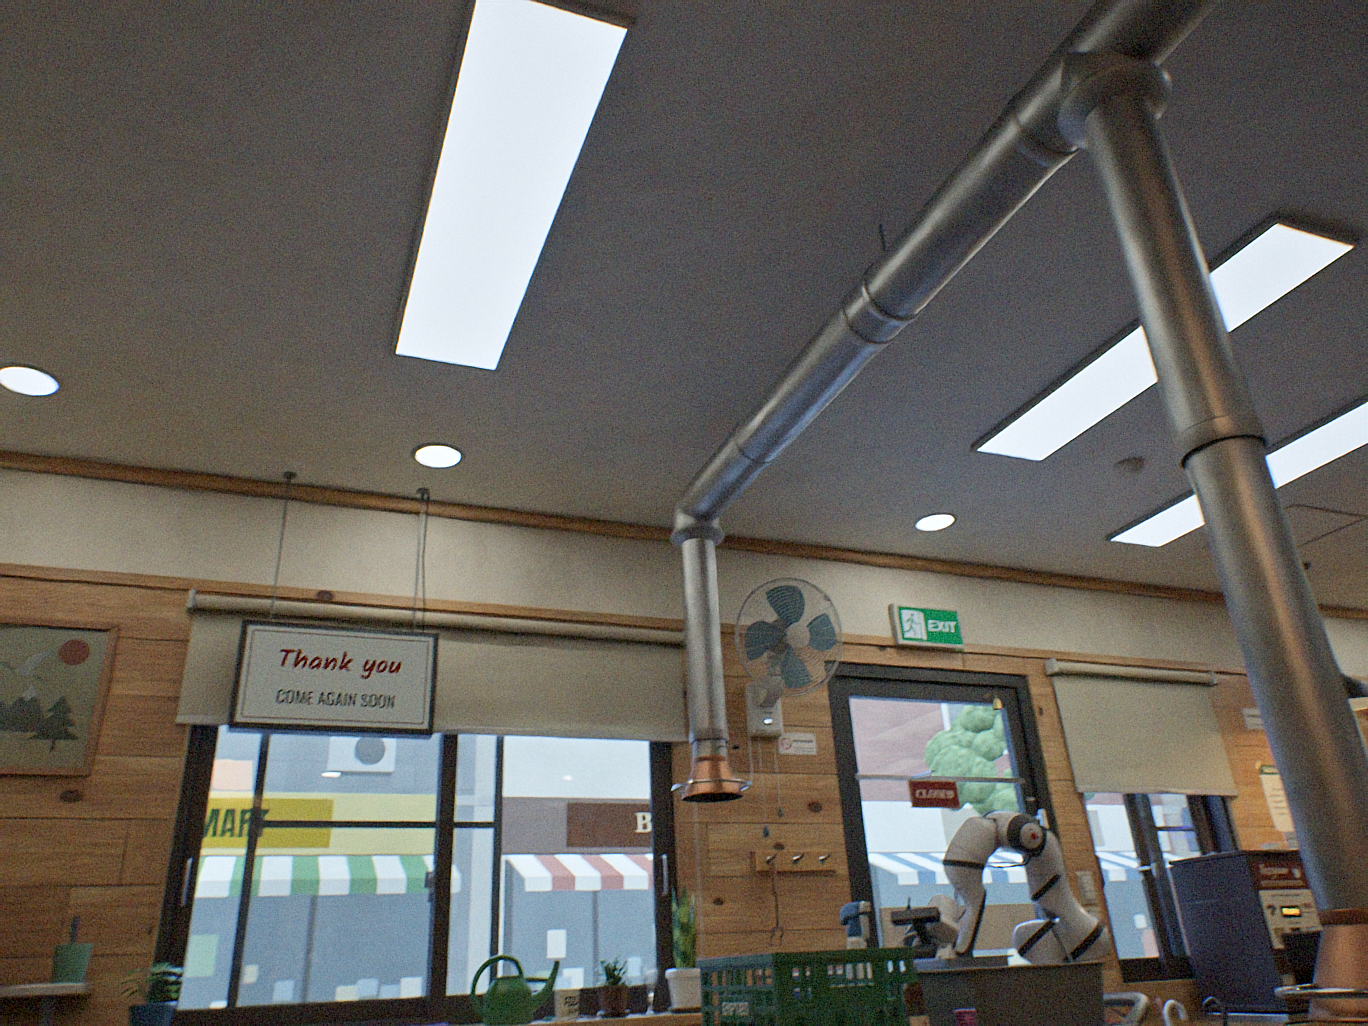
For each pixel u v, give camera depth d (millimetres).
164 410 2950
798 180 2217
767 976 3295
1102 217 2376
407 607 3413
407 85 1935
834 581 4132
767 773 3660
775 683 3655
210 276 2416
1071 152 1821
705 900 3382
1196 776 4390
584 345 2751
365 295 2510
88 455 3169
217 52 1848
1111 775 4218
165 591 3154
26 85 1893
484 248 2342
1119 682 4460
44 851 2759
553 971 2974
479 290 2482
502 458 3316
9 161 2060
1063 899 2733
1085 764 4191
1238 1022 3689
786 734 3750
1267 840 4415
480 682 3386
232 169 2109
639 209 2276
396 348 2685
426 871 3154
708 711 2940
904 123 2082
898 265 2138
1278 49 1956
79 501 3173
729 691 3741
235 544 3297
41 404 2890
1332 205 2376
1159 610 4765
